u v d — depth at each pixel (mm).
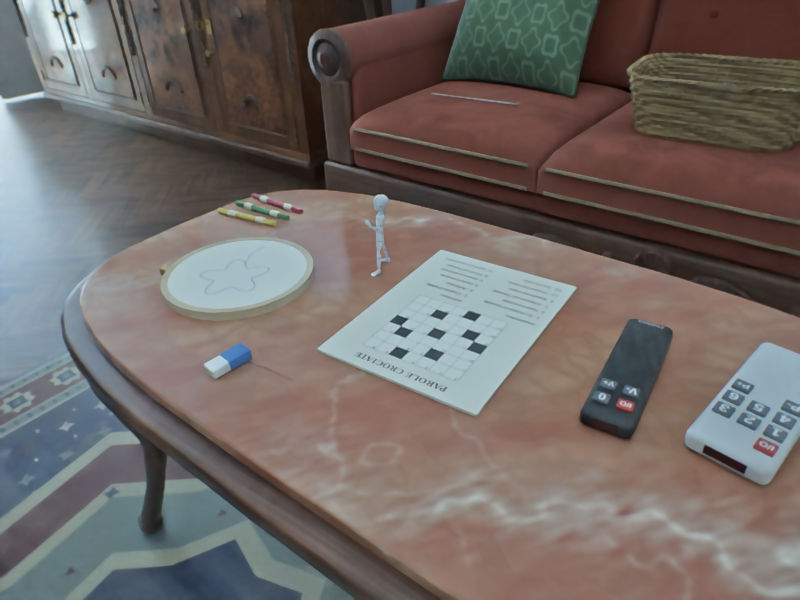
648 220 1170
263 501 487
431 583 407
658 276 724
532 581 402
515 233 832
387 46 1556
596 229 1249
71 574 919
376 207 714
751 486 461
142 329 667
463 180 1398
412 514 450
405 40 1605
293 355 618
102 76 2733
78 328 705
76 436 1166
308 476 484
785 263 1050
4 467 1105
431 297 695
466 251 794
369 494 467
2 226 2012
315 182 2247
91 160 2544
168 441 550
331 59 1476
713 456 476
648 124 1209
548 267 751
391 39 1564
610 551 419
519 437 512
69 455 1125
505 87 1593
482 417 534
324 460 498
